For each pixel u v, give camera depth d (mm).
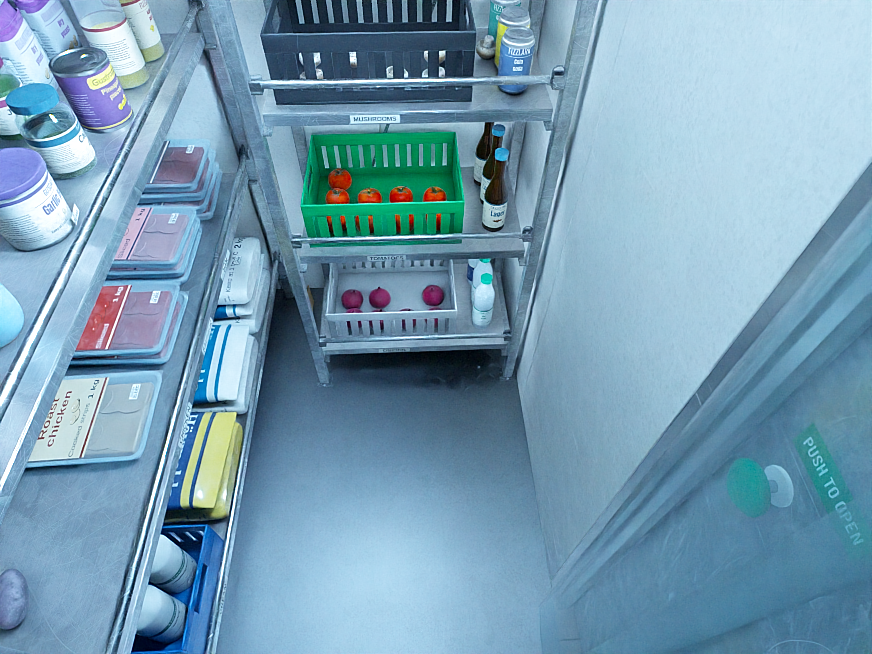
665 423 765
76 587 929
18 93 879
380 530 1556
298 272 1414
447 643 1387
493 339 1774
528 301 1551
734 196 586
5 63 1044
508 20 1110
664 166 743
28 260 843
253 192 1682
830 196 452
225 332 1624
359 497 1614
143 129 1057
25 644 878
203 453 1392
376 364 1899
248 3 1298
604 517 1030
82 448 1046
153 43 1193
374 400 1813
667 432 760
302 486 1633
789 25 494
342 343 1760
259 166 1153
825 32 452
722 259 612
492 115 1117
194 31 1343
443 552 1521
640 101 812
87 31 1050
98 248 860
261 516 1578
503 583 1473
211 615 1212
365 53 1034
